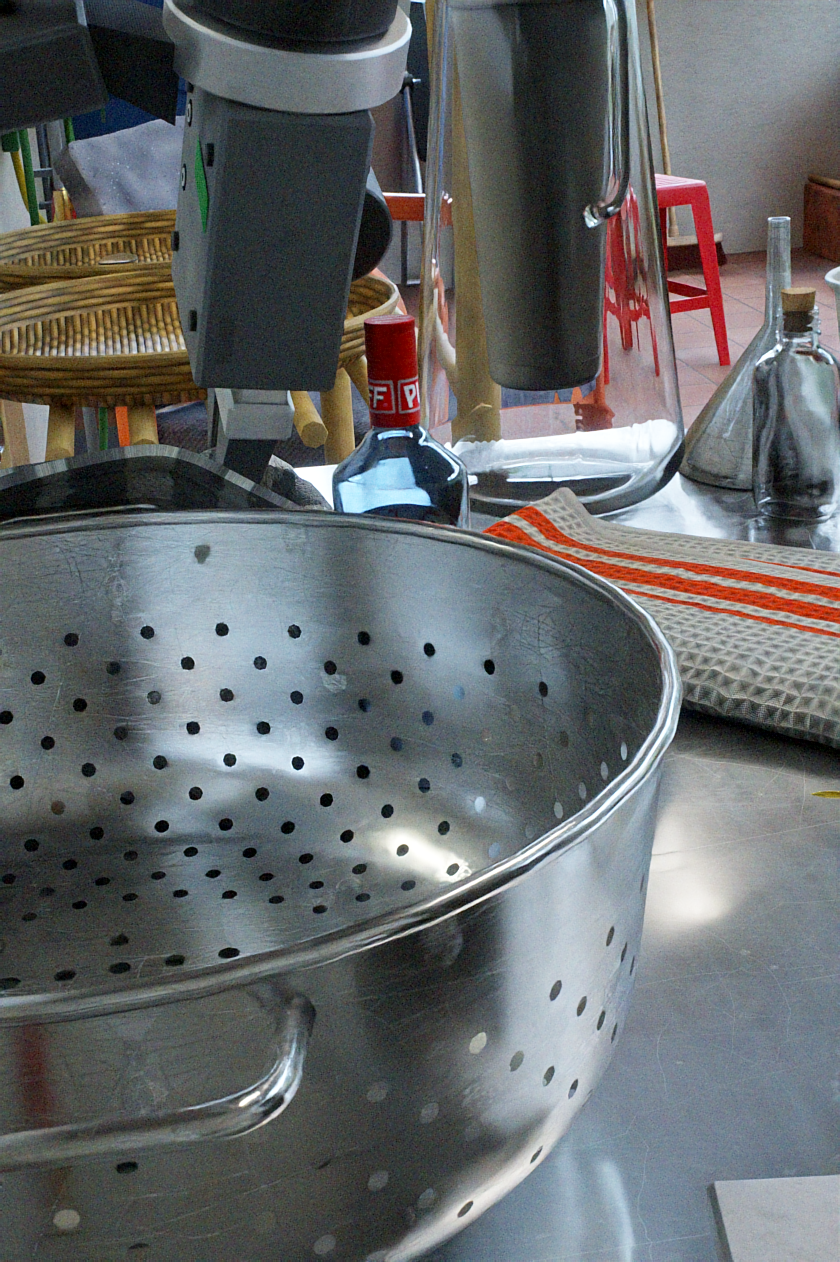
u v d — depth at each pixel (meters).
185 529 0.512
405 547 0.491
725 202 6.175
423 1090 0.311
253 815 0.522
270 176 0.473
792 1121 0.413
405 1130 0.312
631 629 0.418
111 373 1.178
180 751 0.528
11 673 0.516
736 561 0.723
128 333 1.425
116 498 0.542
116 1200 0.293
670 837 0.545
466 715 0.489
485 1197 0.337
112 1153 0.248
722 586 0.682
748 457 0.872
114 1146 0.248
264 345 0.505
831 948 0.481
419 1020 0.303
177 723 0.526
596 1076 0.362
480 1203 0.337
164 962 0.467
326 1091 0.298
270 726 0.522
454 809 0.496
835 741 0.588
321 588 0.507
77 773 0.526
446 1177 0.324
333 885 0.496
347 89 0.464
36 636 0.516
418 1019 0.303
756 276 5.801
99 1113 0.285
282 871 0.505
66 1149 0.247
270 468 0.568
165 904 0.495
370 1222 0.316
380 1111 0.306
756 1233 0.362
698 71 6.010
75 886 0.506
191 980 0.276
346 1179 0.309
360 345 1.255
